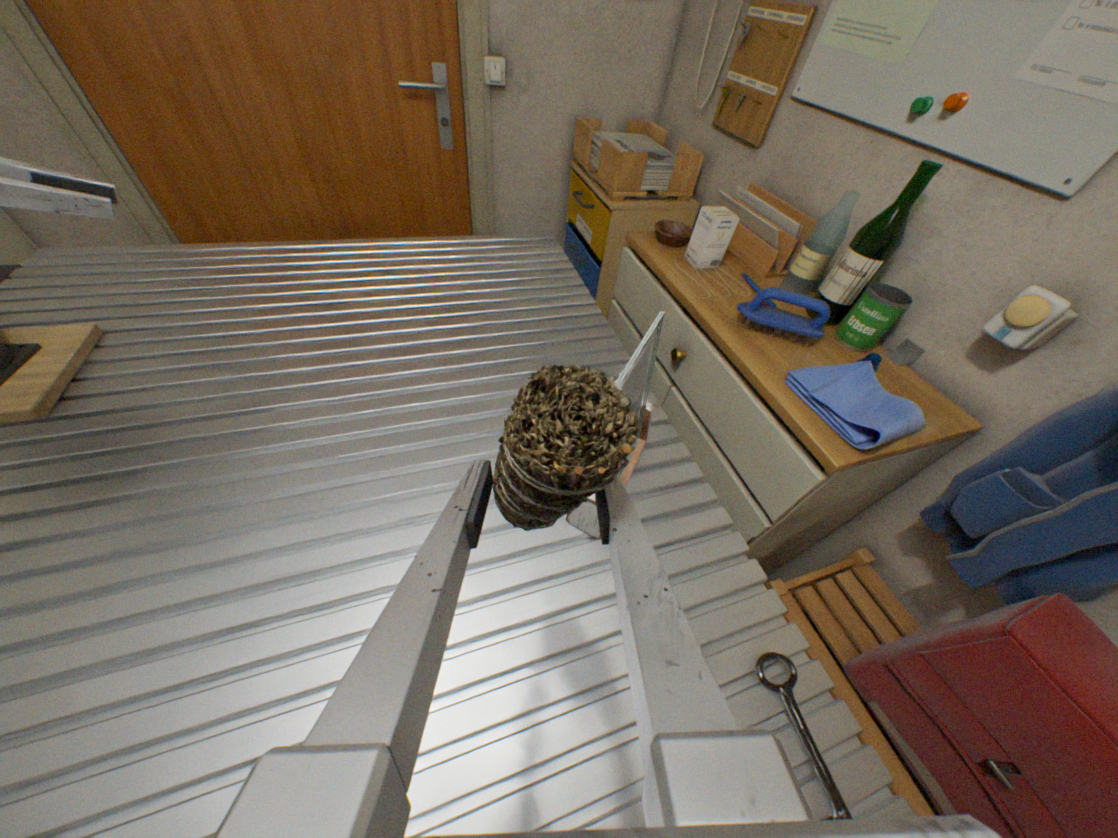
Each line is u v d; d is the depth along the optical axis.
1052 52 0.524
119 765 0.267
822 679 0.339
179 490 0.396
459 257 0.753
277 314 0.578
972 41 0.594
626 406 0.091
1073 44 0.507
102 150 0.996
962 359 0.679
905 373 0.729
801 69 0.860
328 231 1.302
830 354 0.743
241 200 1.169
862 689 0.696
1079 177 0.521
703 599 0.373
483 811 0.264
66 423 0.421
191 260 0.650
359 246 0.742
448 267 0.719
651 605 0.079
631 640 0.076
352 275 0.667
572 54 1.157
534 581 0.368
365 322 0.592
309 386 0.499
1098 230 0.521
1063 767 0.455
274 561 0.353
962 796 0.575
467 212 1.395
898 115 0.697
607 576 0.378
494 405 0.507
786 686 0.325
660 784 0.052
